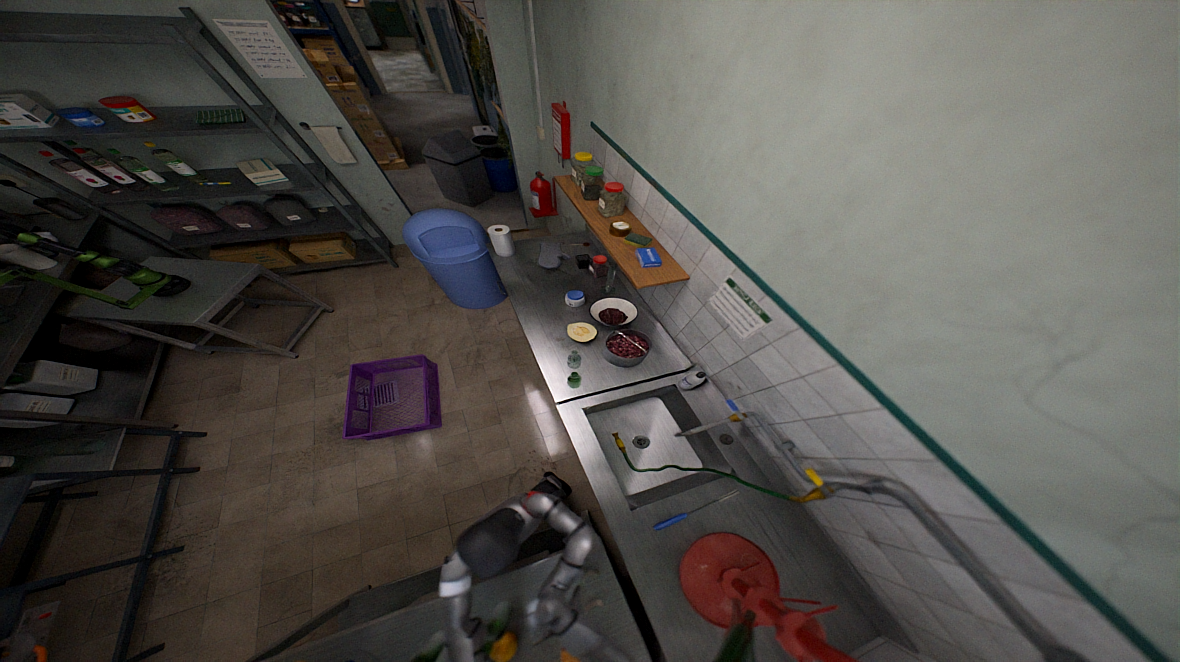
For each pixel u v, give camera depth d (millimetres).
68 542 1591
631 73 1106
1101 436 458
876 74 527
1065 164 398
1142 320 392
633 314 1703
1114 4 335
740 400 1276
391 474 1887
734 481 1269
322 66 2885
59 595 1477
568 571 811
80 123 1497
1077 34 359
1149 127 343
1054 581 570
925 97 486
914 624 907
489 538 771
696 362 1493
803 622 743
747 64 719
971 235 499
